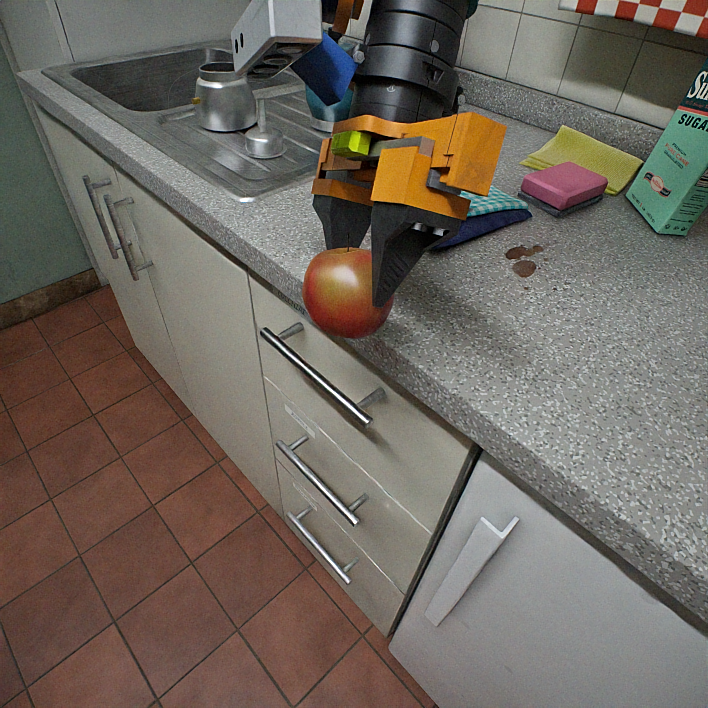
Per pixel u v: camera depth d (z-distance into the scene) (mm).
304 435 671
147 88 1011
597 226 525
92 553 1097
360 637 1002
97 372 1505
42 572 1058
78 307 1730
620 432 318
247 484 1249
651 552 268
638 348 380
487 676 609
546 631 439
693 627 296
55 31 894
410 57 237
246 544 1133
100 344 1597
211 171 574
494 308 409
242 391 810
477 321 395
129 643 967
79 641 963
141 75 989
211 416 1108
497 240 491
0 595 1015
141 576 1066
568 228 518
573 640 411
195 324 827
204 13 1069
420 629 720
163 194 579
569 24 662
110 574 1065
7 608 997
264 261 460
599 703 430
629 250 491
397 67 239
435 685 815
